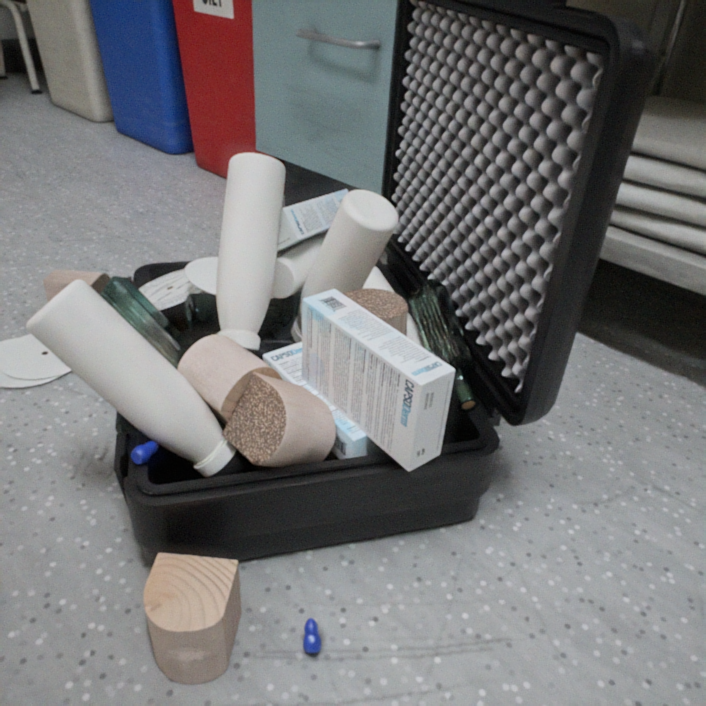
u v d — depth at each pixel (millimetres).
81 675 456
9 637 476
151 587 446
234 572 460
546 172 477
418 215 732
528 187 508
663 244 827
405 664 476
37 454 639
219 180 1352
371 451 546
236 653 476
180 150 1476
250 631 491
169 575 455
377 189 966
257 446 501
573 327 487
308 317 546
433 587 534
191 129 1374
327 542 554
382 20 847
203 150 1370
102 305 485
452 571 549
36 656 465
